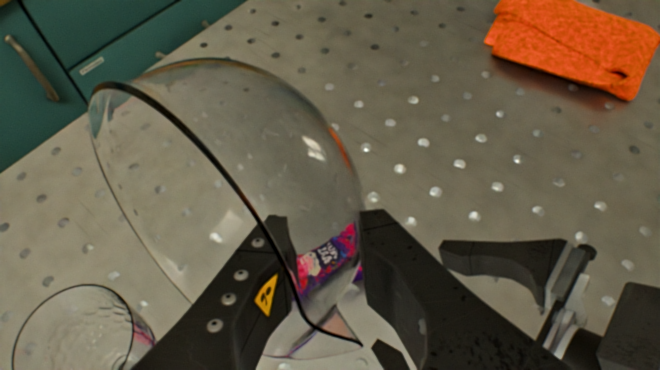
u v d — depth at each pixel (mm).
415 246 140
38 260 489
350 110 586
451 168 530
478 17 676
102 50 855
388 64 629
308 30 675
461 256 330
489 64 621
